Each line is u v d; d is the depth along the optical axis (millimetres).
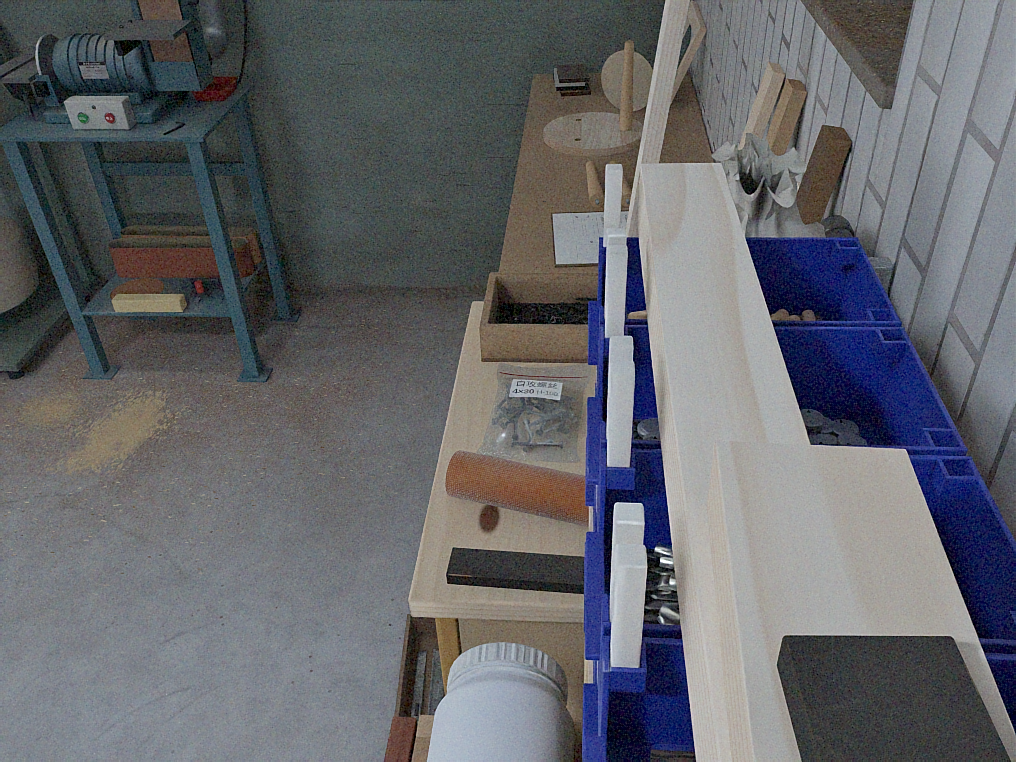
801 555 251
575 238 1707
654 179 535
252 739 1722
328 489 2284
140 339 2895
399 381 2656
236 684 1823
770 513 265
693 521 305
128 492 2304
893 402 479
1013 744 204
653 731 347
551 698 573
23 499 2297
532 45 2585
